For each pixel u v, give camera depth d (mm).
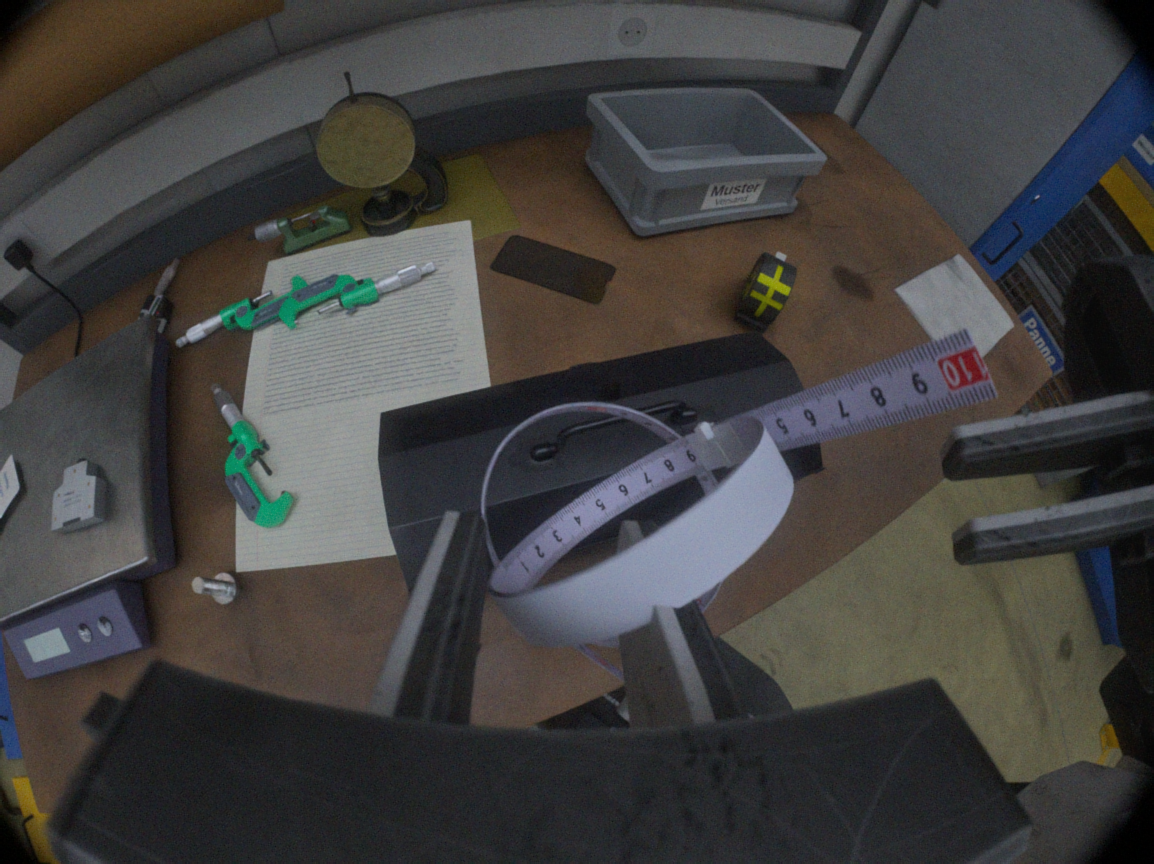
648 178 467
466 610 68
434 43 454
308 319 491
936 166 748
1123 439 59
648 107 551
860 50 639
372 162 458
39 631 267
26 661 257
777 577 407
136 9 173
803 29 577
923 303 568
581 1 471
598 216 579
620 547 100
